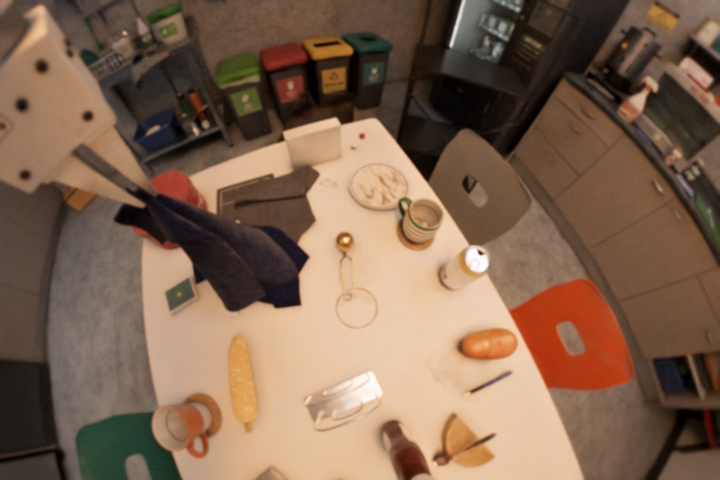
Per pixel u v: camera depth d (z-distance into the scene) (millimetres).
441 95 1808
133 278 1169
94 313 1024
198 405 332
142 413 414
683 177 589
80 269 1153
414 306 477
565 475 265
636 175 766
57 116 58
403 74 2198
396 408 379
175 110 1528
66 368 807
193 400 354
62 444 545
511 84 877
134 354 953
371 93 1829
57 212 1268
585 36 766
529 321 638
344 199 599
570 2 578
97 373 850
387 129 1835
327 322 457
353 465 322
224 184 617
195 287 470
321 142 584
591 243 1164
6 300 614
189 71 1333
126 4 712
